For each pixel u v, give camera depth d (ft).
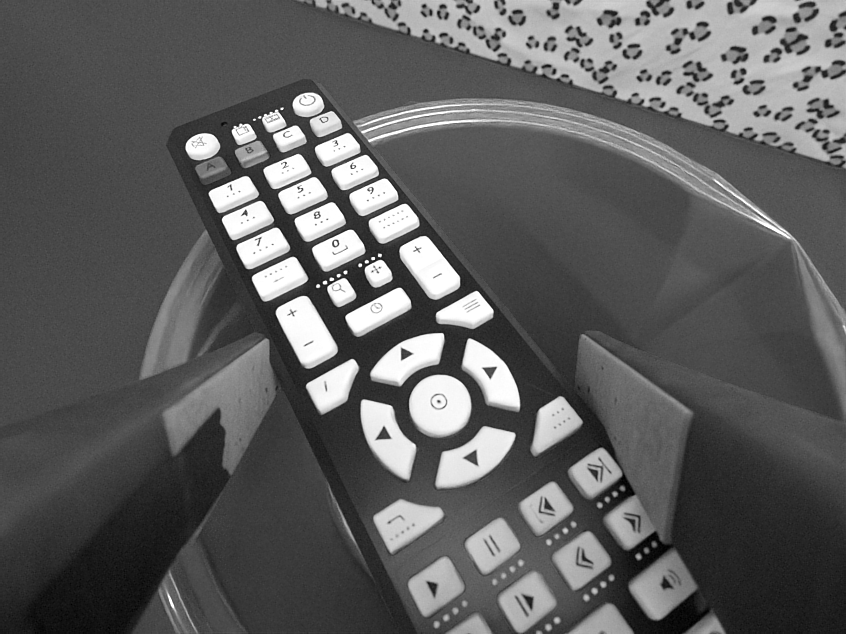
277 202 0.402
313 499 1.102
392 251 0.371
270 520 0.733
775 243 0.713
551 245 0.985
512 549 0.255
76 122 1.843
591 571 0.248
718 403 0.208
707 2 1.652
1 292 1.516
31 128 1.818
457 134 0.773
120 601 0.176
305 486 1.056
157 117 1.878
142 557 0.190
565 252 0.983
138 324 1.494
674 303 0.876
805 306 0.650
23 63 1.967
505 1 1.897
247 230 0.383
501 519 0.263
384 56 2.112
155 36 2.085
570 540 0.268
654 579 0.246
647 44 1.838
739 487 0.177
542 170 0.835
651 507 0.239
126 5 2.165
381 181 0.400
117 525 0.174
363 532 0.271
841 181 1.935
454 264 0.362
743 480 0.174
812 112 1.825
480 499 0.275
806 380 0.637
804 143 1.934
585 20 1.847
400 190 0.404
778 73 1.756
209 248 0.619
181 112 1.897
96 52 2.020
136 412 0.199
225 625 0.447
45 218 1.645
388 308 0.336
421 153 0.790
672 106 2.006
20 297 1.512
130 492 0.184
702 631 0.234
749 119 1.934
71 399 1.382
